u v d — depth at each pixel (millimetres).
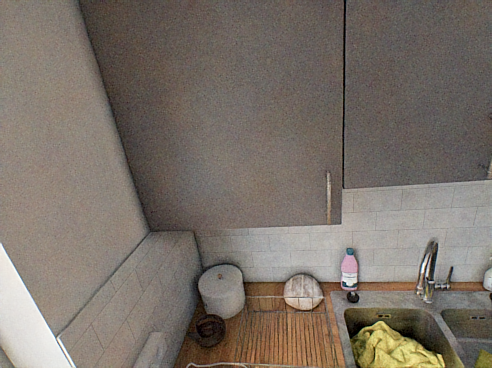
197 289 1301
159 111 741
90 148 674
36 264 514
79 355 589
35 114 533
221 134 741
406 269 1220
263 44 638
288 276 1333
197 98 711
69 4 638
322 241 1225
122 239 775
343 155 722
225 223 855
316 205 785
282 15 610
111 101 749
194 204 844
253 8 612
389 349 1074
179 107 728
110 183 740
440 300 1124
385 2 573
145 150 794
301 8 599
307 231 1216
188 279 1203
